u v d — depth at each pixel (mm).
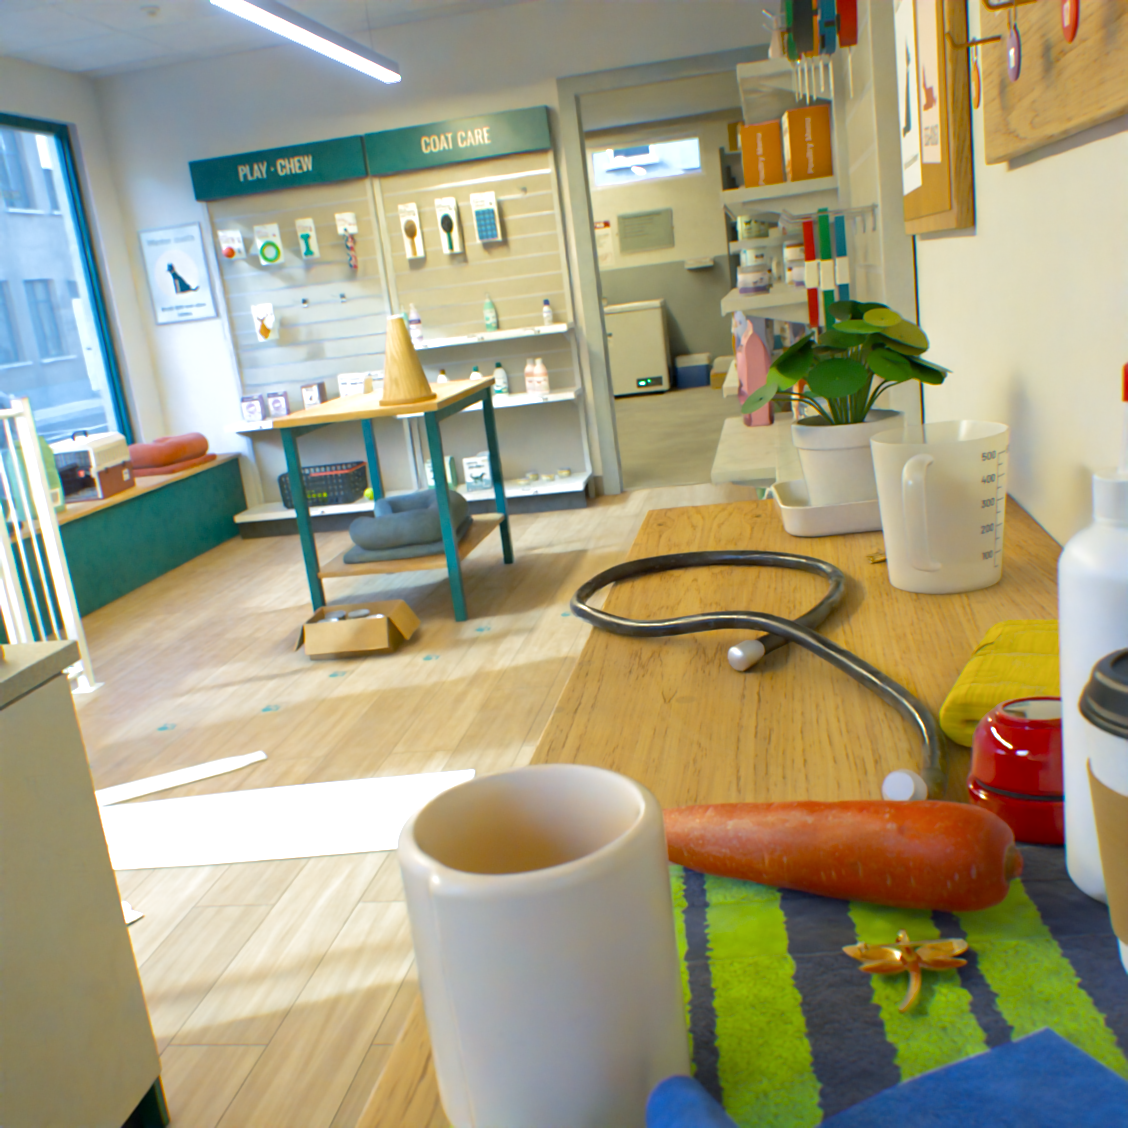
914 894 426
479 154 5991
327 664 4008
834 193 2674
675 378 11754
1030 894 446
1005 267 1074
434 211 6179
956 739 587
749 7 5701
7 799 1456
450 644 4054
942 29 1183
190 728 3543
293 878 2514
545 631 4062
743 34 5736
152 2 5010
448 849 367
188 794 3042
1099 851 425
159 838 2781
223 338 6577
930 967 402
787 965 422
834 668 724
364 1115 379
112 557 5413
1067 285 854
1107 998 382
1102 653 405
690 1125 288
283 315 6461
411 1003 2012
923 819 428
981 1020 379
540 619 4216
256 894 2465
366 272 6323
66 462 5410
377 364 6445
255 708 3649
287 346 6503
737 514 1196
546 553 5234
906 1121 337
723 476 2855
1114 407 758
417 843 338
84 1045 1568
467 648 3984
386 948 2194
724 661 763
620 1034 325
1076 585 408
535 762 641
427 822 356
